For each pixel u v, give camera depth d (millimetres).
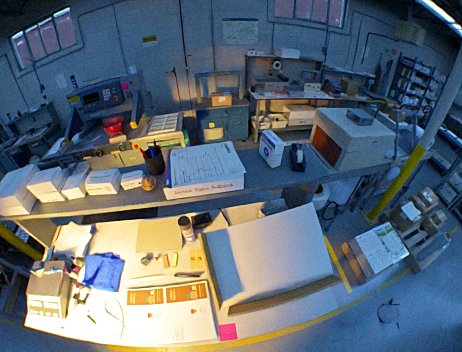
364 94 3092
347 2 2185
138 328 608
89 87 1727
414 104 3432
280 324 646
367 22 2412
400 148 1720
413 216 1521
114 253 898
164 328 623
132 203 632
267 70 3051
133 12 1952
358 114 1296
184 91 3075
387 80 3285
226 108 2781
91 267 801
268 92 2867
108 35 2081
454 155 3091
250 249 715
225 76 3021
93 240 947
